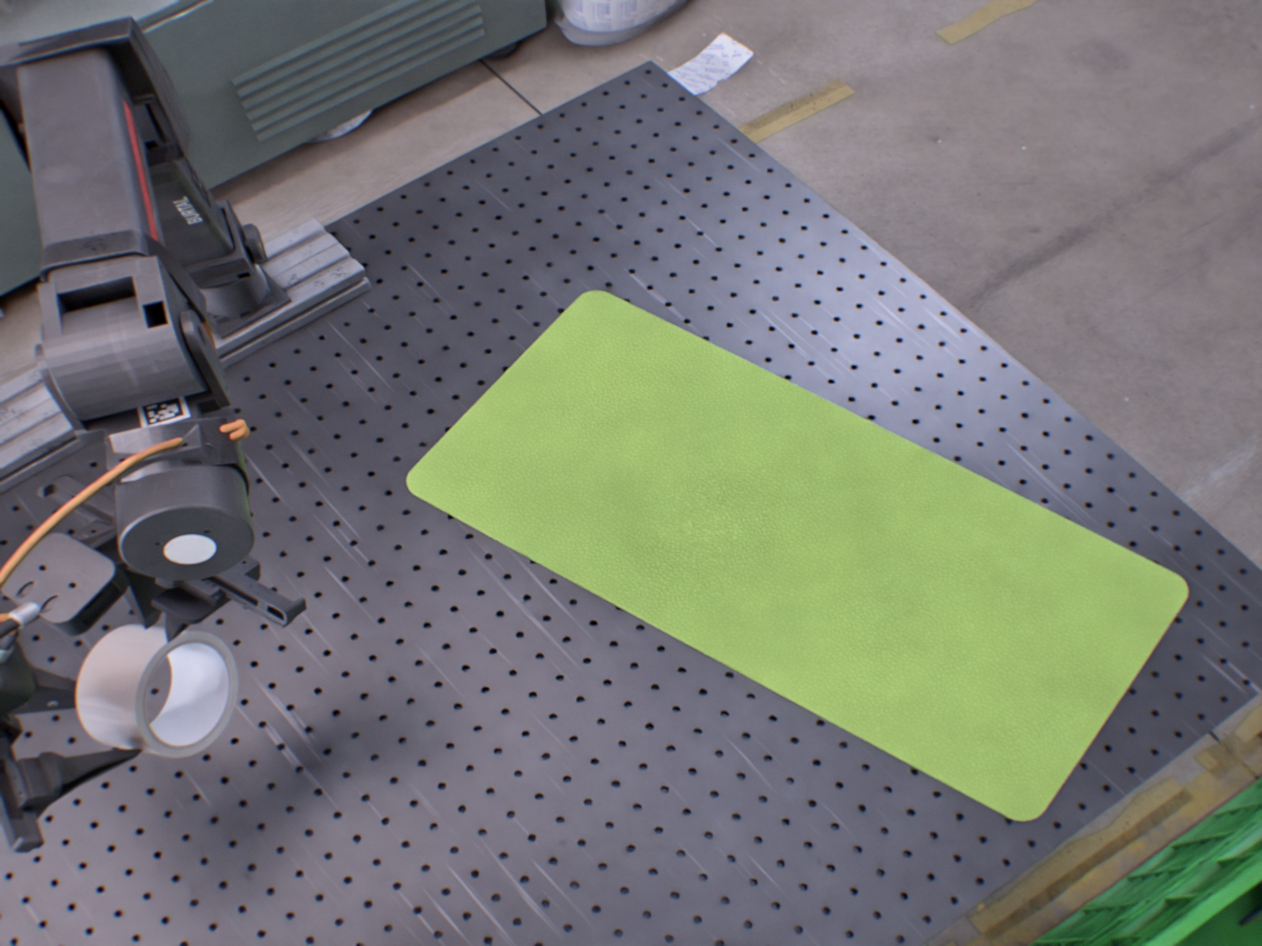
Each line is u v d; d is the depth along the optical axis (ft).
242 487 2.235
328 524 3.739
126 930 3.267
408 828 3.374
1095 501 3.734
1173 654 3.538
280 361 3.966
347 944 3.250
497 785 3.420
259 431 3.867
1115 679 3.501
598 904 3.287
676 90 4.387
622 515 3.726
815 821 3.368
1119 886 5.543
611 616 3.612
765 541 3.686
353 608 3.631
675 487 3.760
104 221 2.225
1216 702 3.479
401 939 3.255
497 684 3.535
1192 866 4.827
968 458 3.797
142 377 2.112
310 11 6.250
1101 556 3.651
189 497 2.116
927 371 3.919
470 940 3.252
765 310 4.016
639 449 3.812
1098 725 3.448
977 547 3.669
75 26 5.693
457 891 3.305
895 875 3.305
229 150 6.765
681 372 3.916
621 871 3.321
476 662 3.562
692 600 3.617
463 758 3.451
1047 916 5.570
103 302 2.200
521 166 4.260
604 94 4.403
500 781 3.424
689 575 3.647
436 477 3.784
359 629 3.606
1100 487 3.752
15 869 3.334
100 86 2.383
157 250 2.229
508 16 7.113
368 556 3.696
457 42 7.053
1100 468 3.777
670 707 3.502
